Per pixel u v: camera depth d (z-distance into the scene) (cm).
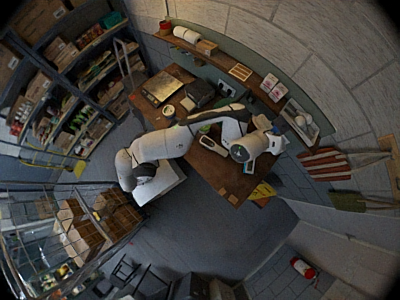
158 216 160.4
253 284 115.6
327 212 82.6
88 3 29.9
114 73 140.9
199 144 87.5
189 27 54.8
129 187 62.5
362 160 29.7
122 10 67.8
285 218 157.8
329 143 45.8
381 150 18.1
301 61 32.4
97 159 175.6
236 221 159.2
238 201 80.0
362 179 32.6
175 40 60.0
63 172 169.5
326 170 51.8
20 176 74.2
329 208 77.0
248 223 158.2
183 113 92.1
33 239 82.3
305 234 124.6
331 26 12.8
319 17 13.5
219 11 36.6
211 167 84.4
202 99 84.1
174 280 137.9
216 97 95.1
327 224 91.9
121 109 169.7
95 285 108.1
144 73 148.1
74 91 83.4
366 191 31.4
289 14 20.2
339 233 75.3
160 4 47.2
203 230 157.0
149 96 92.5
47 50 33.9
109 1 52.5
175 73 100.7
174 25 59.3
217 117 36.7
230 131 40.3
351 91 21.8
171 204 164.1
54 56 43.3
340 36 12.8
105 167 173.1
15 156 57.9
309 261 83.1
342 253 54.9
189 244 152.5
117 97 146.8
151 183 99.3
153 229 156.3
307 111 45.8
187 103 90.5
